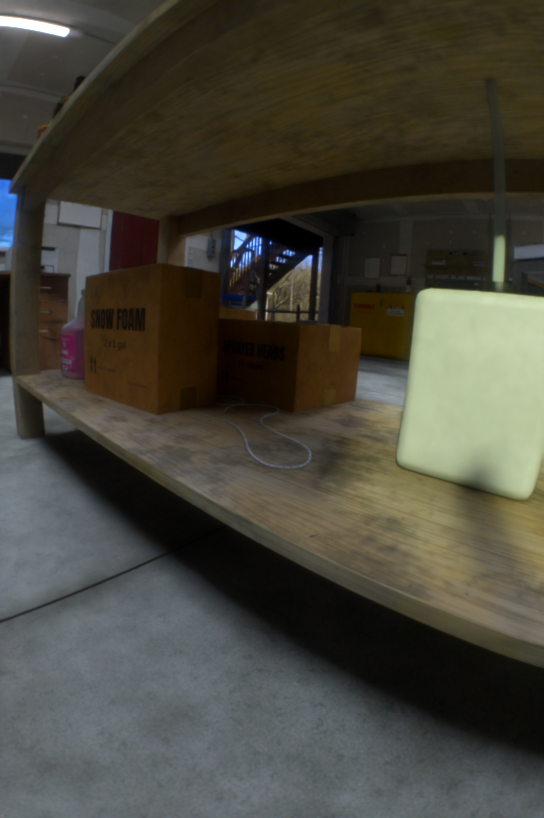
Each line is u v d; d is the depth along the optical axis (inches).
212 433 23.85
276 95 21.05
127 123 19.70
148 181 38.57
